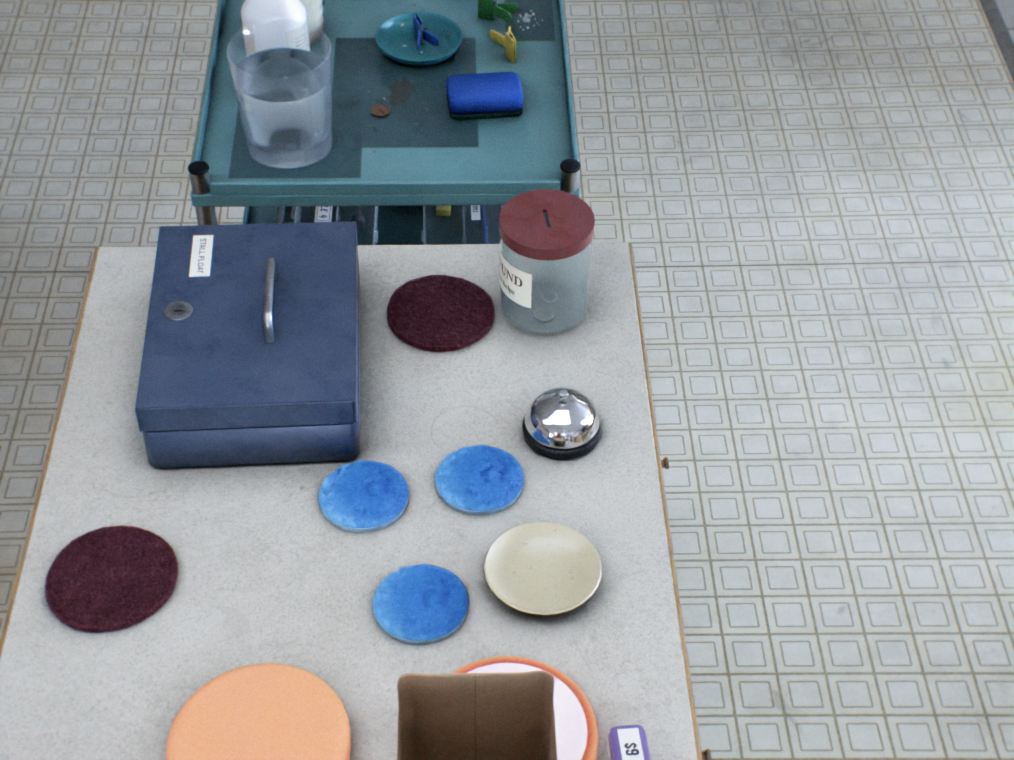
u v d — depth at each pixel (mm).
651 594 1569
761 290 3249
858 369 3089
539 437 1684
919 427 2982
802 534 2796
